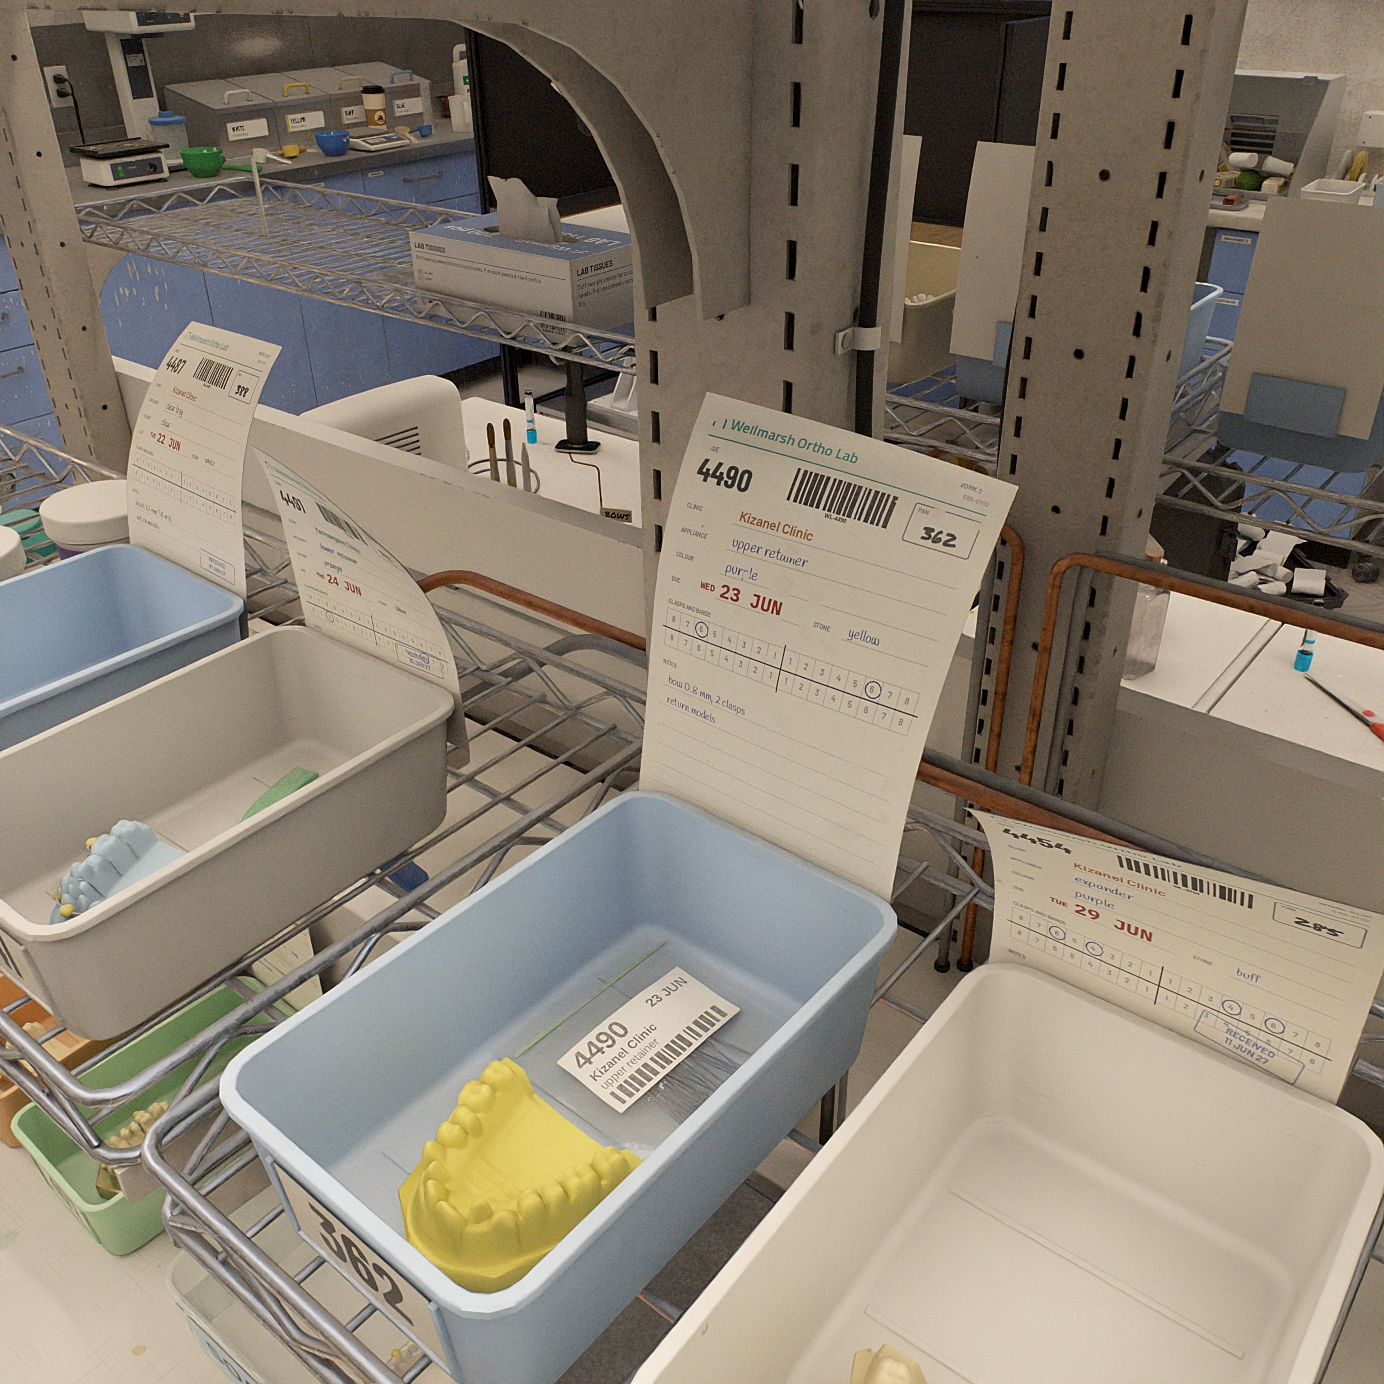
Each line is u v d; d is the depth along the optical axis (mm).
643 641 712
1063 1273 360
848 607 404
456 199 4589
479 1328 302
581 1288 322
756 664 423
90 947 415
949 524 400
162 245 1482
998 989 384
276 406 4280
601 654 1276
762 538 418
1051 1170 389
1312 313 830
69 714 544
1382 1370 746
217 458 591
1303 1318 303
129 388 1650
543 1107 397
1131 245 728
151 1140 377
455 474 1330
